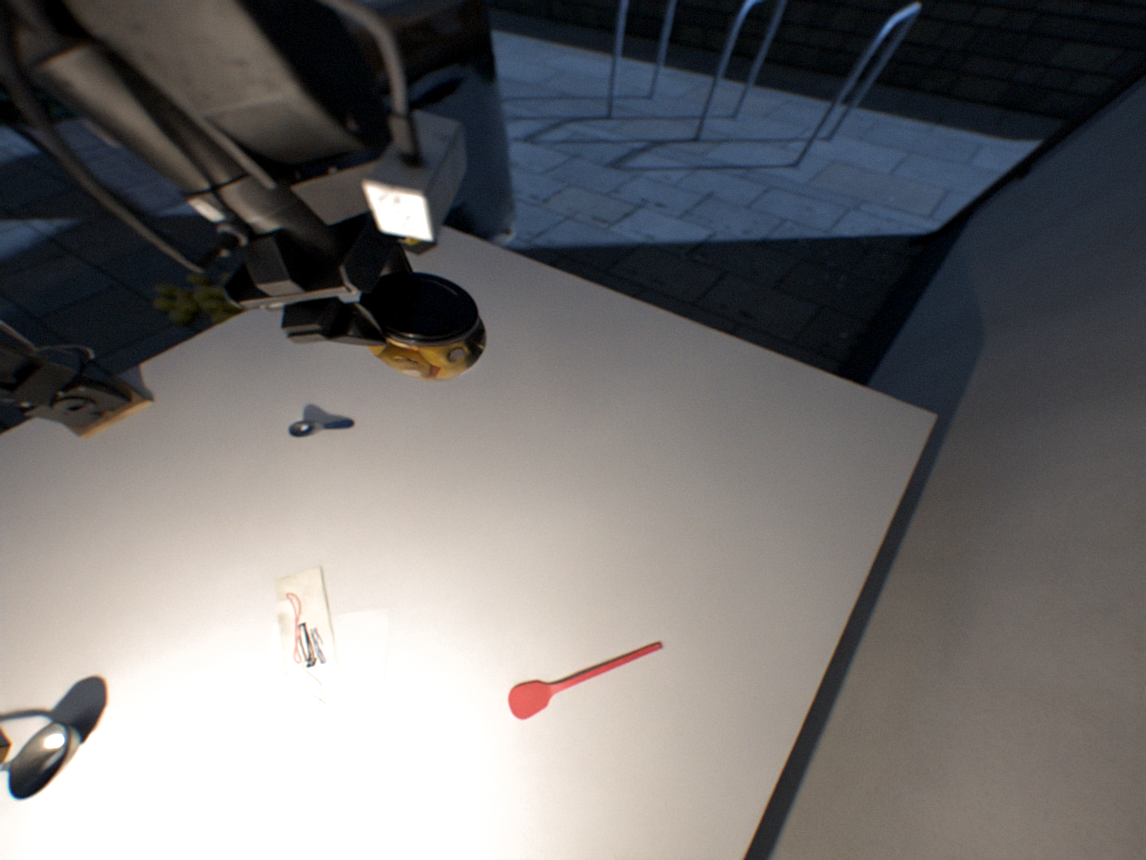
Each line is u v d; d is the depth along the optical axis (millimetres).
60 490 512
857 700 468
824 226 2229
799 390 622
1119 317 588
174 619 433
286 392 604
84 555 469
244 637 425
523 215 2240
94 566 462
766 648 428
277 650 419
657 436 572
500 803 357
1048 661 347
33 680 401
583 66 3587
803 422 589
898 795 363
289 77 111
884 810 363
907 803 353
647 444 564
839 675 516
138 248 2016
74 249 2003
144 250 2008
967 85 3214
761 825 449
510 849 341
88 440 553
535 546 483
